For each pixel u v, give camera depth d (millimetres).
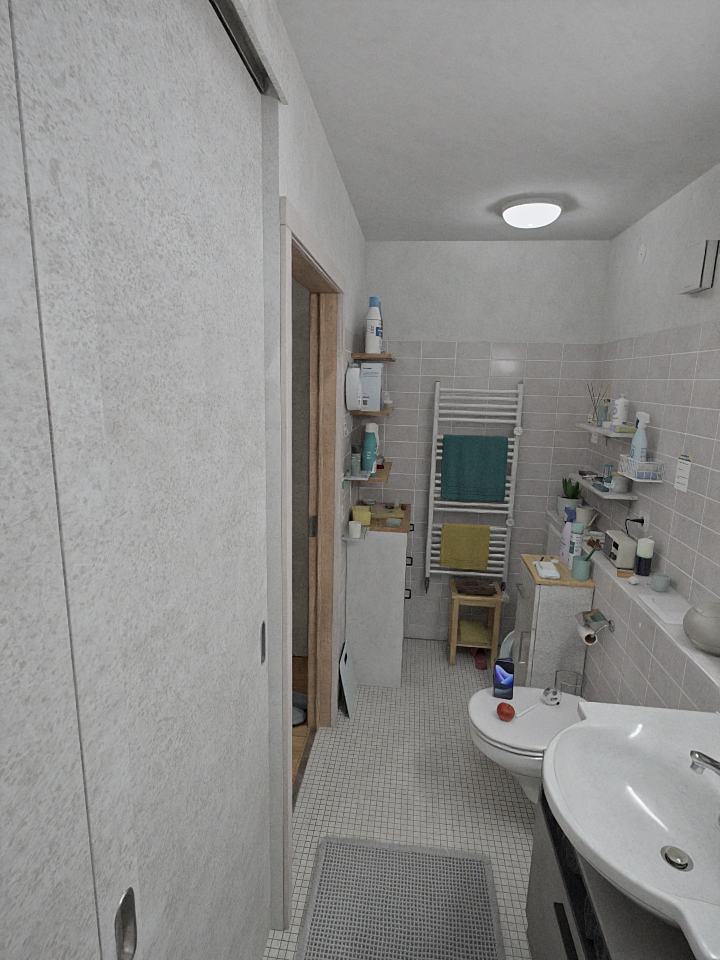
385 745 2437
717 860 1059
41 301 456
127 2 631
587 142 1695
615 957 969
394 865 1829
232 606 1115
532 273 2919
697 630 1503
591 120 1552
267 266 1219
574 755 1266
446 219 2544
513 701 2000
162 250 744
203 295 891
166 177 745
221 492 1019
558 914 1248
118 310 642
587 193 2150
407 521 2844
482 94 1426
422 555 3324
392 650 2849
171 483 806
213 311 937
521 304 2958
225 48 935
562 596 2318
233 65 977
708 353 1833
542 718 1902
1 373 416
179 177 785
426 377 3099
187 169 810
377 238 2919
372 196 2247
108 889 608
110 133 609
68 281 490
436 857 1863
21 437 440
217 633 1033
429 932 1610
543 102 1459
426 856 1871
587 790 1223
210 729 1020
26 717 462
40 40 441
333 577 2390
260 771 1404
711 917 836
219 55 911
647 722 1316
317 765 2302
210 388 940
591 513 2791
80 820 548
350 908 1677
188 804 930
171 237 769
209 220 901
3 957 448
